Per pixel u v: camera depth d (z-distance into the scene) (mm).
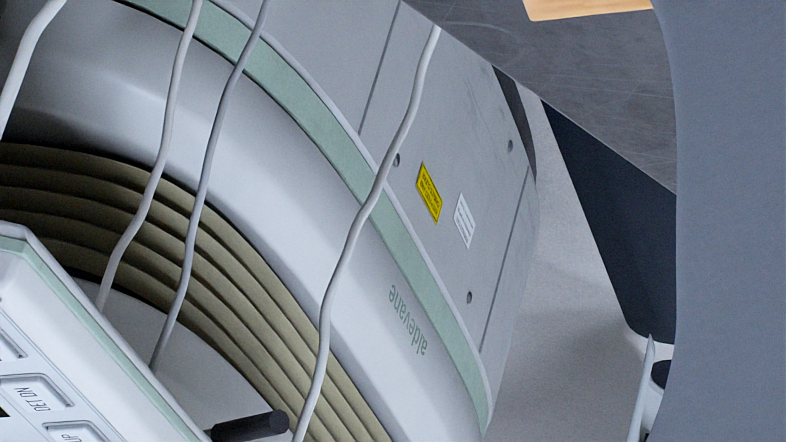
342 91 1721
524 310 2688
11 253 948
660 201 2300
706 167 66
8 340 980
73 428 1064
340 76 1717
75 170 1588
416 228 1889
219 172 1598
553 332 2726
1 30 1547
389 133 1809
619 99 460
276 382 1727
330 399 1842
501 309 2173
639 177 2263
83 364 1013
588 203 2366
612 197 2322
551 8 313
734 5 72
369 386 1889
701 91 69
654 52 439
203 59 1580
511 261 2186
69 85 1541
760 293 59
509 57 456
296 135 1659
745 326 58
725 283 60
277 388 1735
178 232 1597
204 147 1581
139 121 1555
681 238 64
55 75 1540
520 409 3003
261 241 1663
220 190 1606
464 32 452
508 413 3029
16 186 1593
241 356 1650
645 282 2493
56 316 981
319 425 1806
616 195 2314
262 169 1619
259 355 1686
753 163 63
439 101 1915
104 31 1547
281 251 1677
